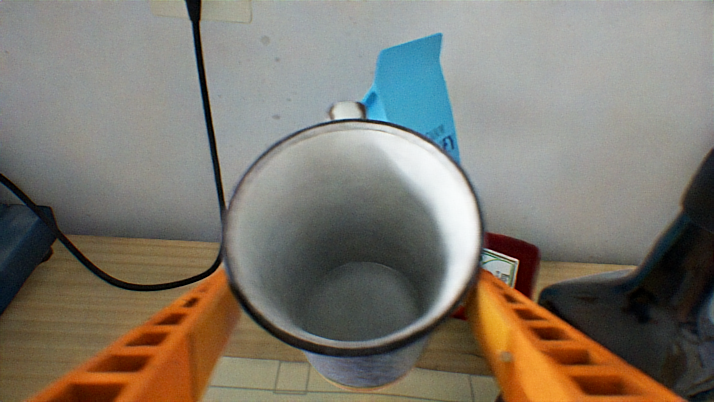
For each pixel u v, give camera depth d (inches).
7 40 17.26
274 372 16.54
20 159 20.01
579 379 3.85
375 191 8.07
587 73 18.37
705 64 18.26
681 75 18.49
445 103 14.02
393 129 6.96
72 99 18.57
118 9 16.73
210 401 15.53
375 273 10.45
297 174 7.31
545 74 18.36
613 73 18.39
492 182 21.11
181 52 17.62
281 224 7.64
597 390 3.87
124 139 19.58
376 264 10.30
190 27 17.12
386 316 10.09
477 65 18.11
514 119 19.41
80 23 16.97
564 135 19.86
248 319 18.26
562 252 23.50
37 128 19.23
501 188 21.29
